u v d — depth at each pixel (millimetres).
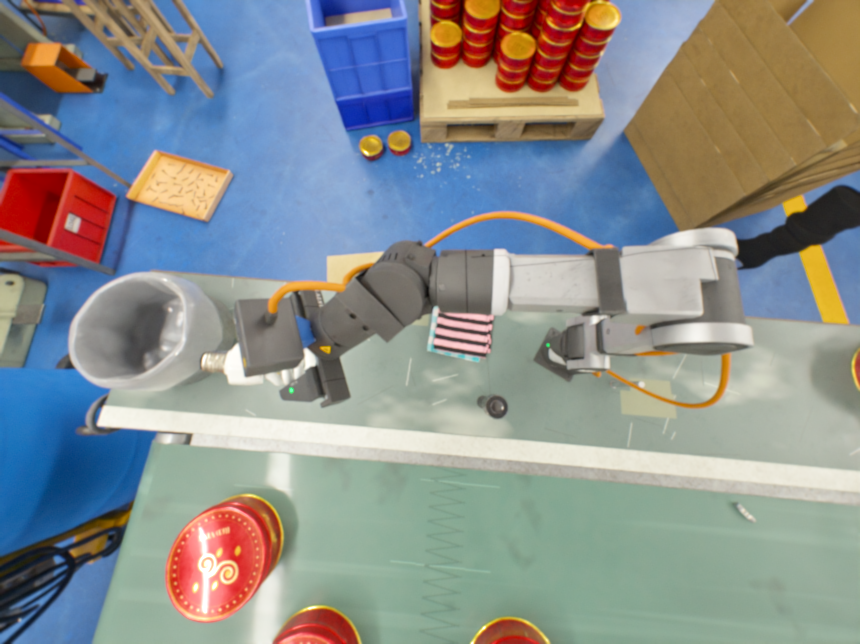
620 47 1840
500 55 1450
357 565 545
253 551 500
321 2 1564
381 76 1441
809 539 559
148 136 1668
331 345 295
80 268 1479
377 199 1581
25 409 755
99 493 902
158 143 1658
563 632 523
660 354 372
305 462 586
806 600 537
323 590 536
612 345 400
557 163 1639
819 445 593
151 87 1750
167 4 1907
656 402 611
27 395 779
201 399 609
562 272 229
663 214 1566
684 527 562
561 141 1674
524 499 572
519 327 647
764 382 622
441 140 1650
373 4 1613
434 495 573
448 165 1633
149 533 556
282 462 586
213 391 612
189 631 522
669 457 586
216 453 589
